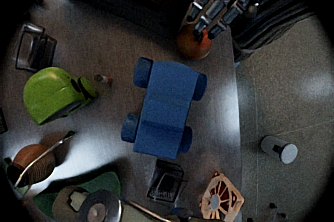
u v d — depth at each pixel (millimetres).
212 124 405
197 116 398
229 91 398
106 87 365
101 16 342
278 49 1311
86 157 382
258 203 1509
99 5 319
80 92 277
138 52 363
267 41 535
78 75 355
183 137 337
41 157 294
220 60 385
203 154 414
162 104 263
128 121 323
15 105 345
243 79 1312
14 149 358
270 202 1528
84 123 371
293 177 1519
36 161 284
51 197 383
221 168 425
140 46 361
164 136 292
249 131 1382
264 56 1306
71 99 243
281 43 1307
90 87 327
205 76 335
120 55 359
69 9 331
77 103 275
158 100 263
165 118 267
